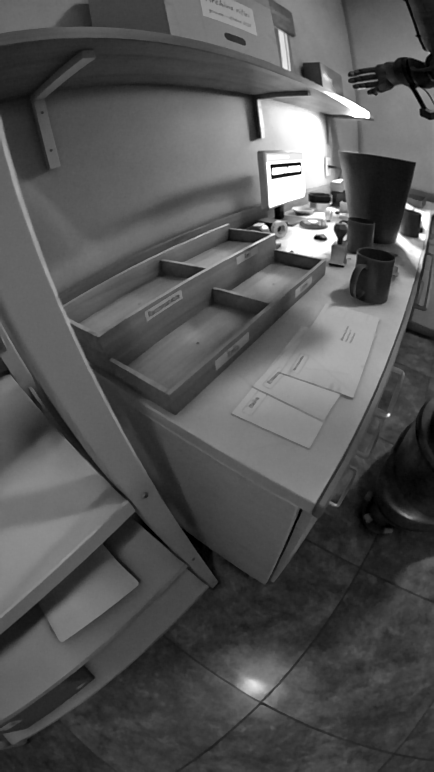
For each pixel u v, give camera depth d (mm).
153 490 343
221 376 439
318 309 540
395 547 901
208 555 1030
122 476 287
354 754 300
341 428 343
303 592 864
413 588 755
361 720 417
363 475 1169
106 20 254
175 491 662
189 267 566
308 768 300
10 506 312
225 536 654
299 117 966
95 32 180
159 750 426
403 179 627
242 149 820
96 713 539
